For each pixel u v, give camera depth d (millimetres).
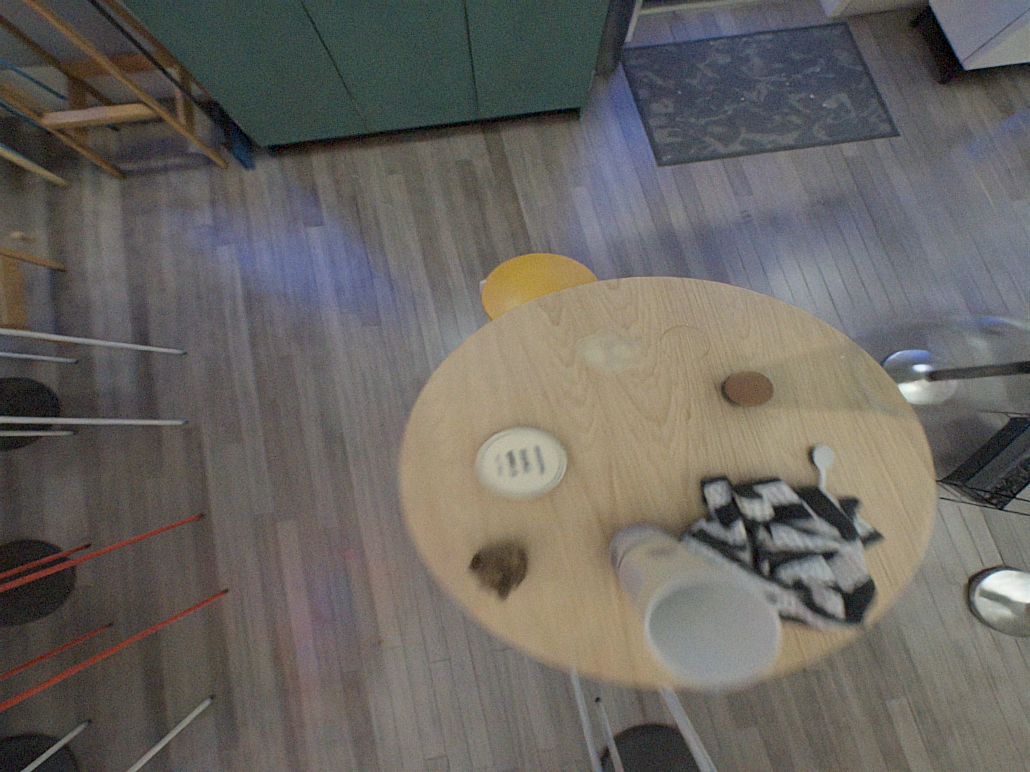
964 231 1140
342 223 1142
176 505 1008
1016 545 995
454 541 285
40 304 1099
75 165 1172
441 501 290
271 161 1175
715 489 275
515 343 310
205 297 1103
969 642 957
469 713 929
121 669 944
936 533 999
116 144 1184
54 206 1150
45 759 892
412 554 989
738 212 1149
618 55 1175
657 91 1214
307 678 942
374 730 923
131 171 1169
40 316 1093
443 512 289
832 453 291
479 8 825
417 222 1143
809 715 930
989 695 938
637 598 202
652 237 1136
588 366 307
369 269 1118
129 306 1098
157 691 936
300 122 1050
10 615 939
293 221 1143
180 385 1061
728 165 1175
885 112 1201
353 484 1018
